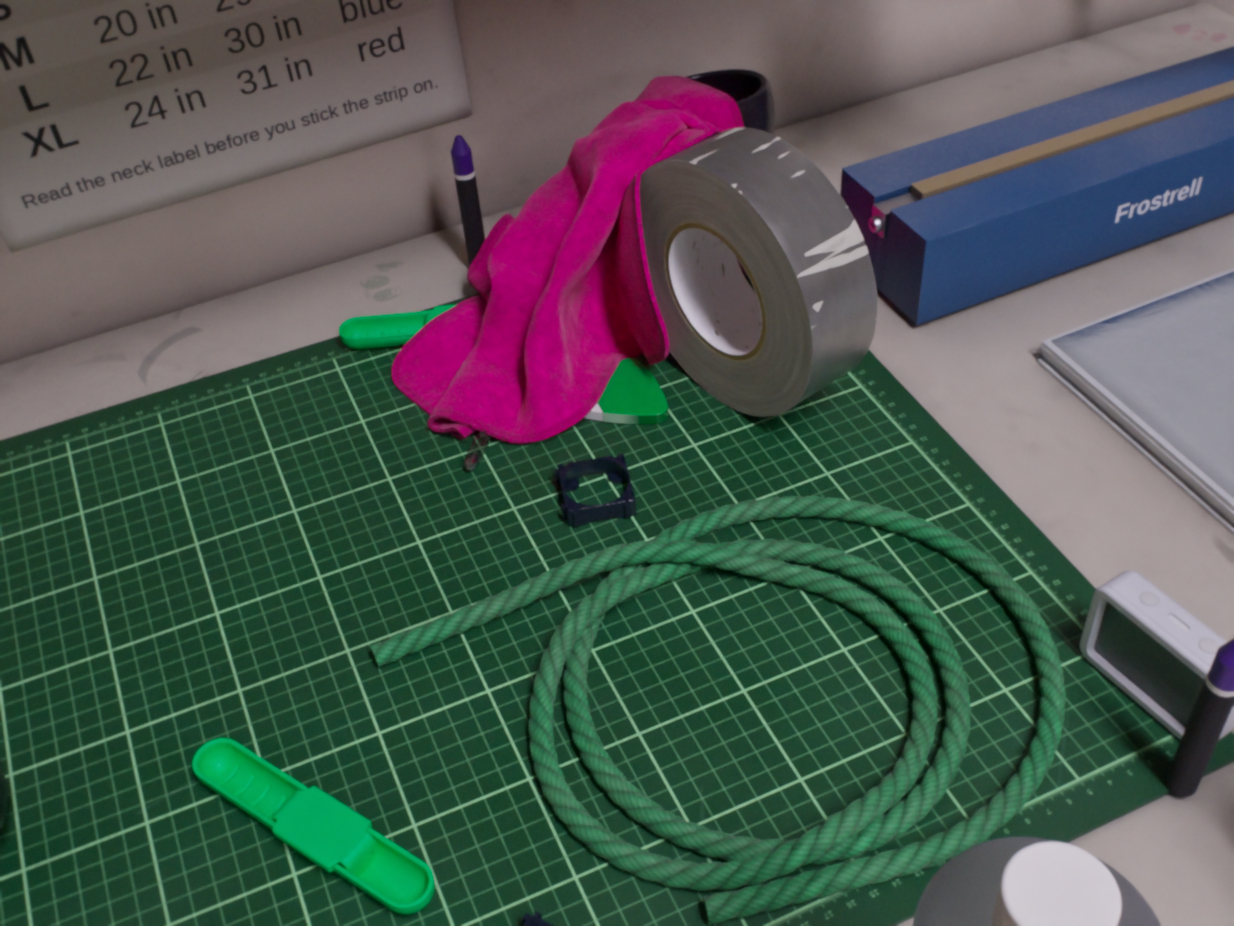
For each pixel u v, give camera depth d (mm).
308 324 792
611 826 535
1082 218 757
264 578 642
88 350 786
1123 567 622
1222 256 791
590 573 616
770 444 690
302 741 572
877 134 912
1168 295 745
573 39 821
